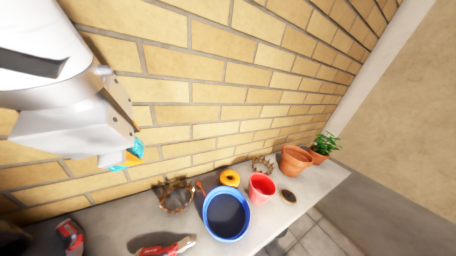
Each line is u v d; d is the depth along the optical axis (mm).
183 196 448
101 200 387
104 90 118
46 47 70
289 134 794
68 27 80
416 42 615
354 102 842
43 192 301
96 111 112
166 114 350
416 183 658
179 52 291
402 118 676
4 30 57
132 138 158
